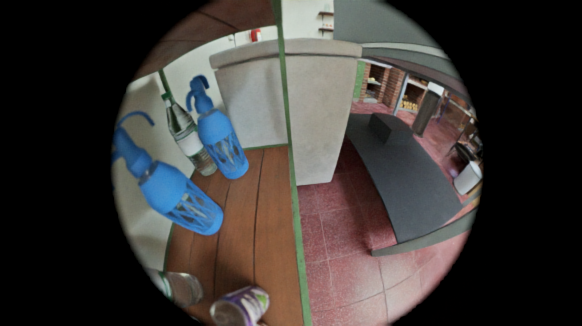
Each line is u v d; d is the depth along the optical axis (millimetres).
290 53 297
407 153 771
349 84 377
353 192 837
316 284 457
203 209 210
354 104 2076
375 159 739
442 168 901
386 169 674
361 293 382
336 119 492
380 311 266
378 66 1775
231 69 301
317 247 604
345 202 789
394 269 431
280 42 215
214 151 277
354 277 457
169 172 144
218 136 258
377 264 482
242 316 70
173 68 241
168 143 295
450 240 389
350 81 368
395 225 437
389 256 496
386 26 204
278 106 431
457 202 401
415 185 568
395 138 788
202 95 202
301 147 596
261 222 277
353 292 396
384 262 479
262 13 107
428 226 382
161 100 234
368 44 361
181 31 65
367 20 270
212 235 244
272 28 1426
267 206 306
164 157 276
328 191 858
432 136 1394
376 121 902
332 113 470
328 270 507
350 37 463
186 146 275
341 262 530
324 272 501
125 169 122
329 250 586
